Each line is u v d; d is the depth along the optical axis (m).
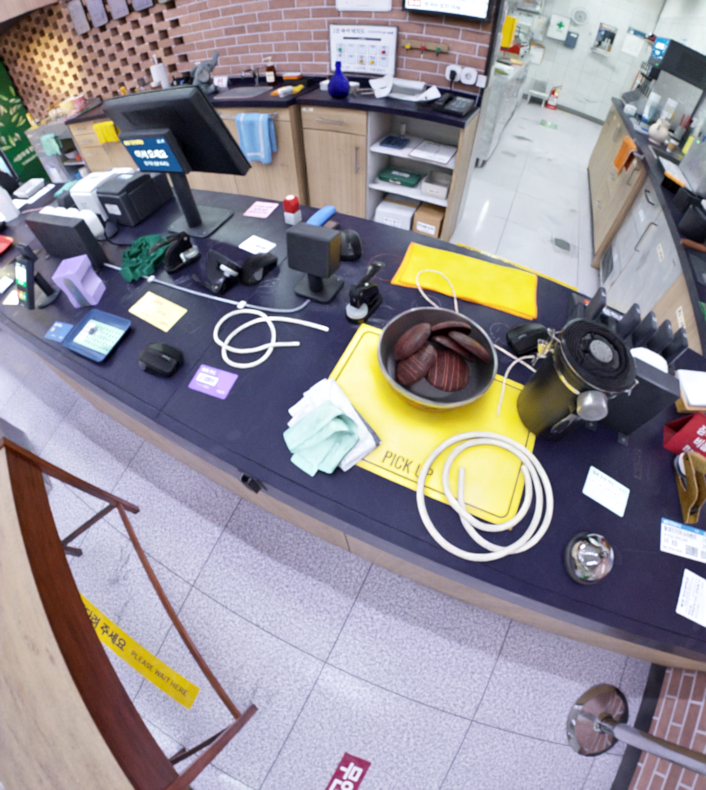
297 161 1.831
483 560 0.478
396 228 0.846
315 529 1.051
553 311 0.721
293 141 1.703
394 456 0.561
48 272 0.818
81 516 1.350
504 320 0.701
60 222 0.681
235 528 1.364
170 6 1.343
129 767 0.423
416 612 1.225
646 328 0.566
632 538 0.491
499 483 0.540
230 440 0.571
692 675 0.826
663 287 1.093
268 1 1.248
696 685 0.783
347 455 0.547
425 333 0.576
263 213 0.882
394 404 0.604
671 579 0.453
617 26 2.814
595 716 0.956
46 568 0.623
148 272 0.770
